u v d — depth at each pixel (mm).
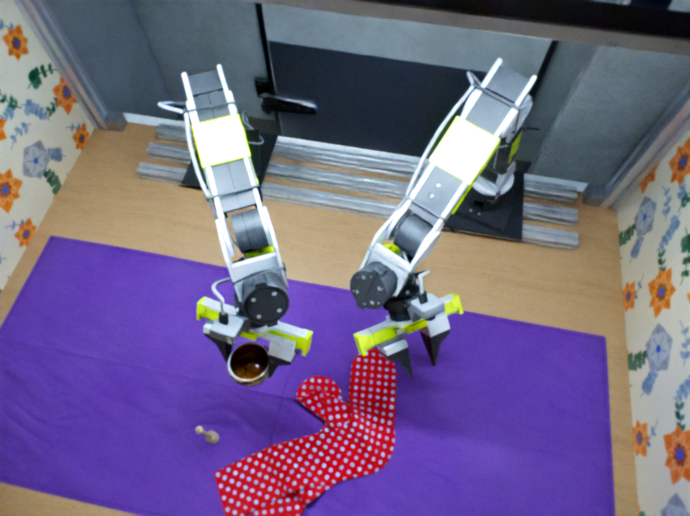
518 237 1088
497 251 1113
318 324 1035
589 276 1082
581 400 956
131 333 1030
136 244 1131
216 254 1117
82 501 882
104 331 1033
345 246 1123
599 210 1162
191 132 1255
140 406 960
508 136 790
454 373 984
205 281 1085
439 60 1774
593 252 1110
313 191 1159
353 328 1030
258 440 928
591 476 893
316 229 1145
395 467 903
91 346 1018
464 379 978
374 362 992
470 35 1661
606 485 886
